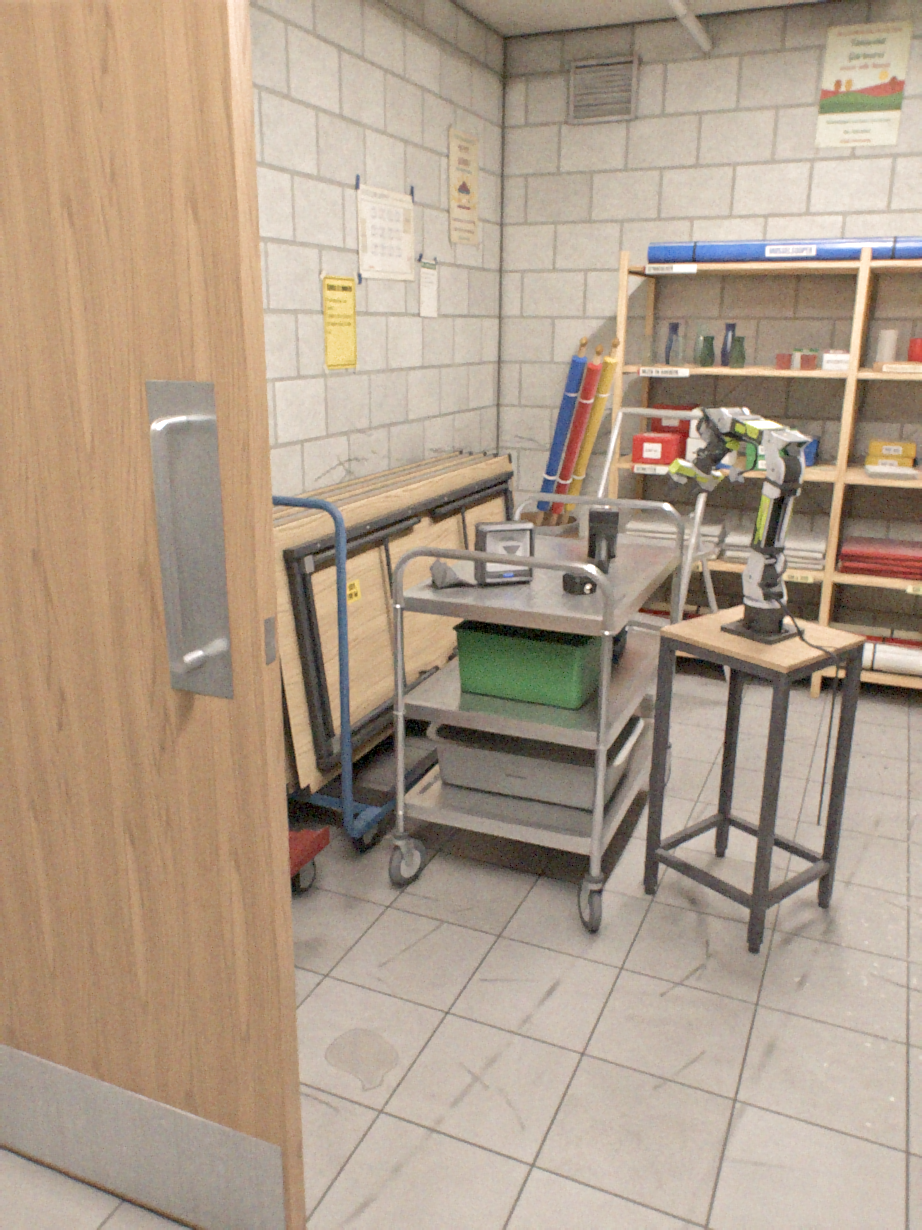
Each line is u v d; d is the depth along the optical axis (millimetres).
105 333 1201
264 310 2895
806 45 3782
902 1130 1807
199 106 1074
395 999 2146
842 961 2287
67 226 1182
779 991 2182
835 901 2526
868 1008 2130
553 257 4380
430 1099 1870
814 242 3534
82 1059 1590
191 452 1196
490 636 2431
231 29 1042
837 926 2420
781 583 2288
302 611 2648
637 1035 2043
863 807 3021
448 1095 1880
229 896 1367
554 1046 2010
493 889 2567
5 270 1235
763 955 2306
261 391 1169
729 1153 1753
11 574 1369
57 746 1423
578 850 2358
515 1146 1765
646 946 2336
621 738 2756
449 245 3974
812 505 4205
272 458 3021
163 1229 1598
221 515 1203
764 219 3998
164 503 1167
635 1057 1982
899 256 3440
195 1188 1561
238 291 1114
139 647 1312
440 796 2561
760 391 4171
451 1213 1631
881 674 3826
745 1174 1710
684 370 3778
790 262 3595
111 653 1334
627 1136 1788
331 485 3252
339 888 2566
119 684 1343
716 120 3974
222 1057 1458
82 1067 1595
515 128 4303
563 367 4487
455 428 4243
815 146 3853
